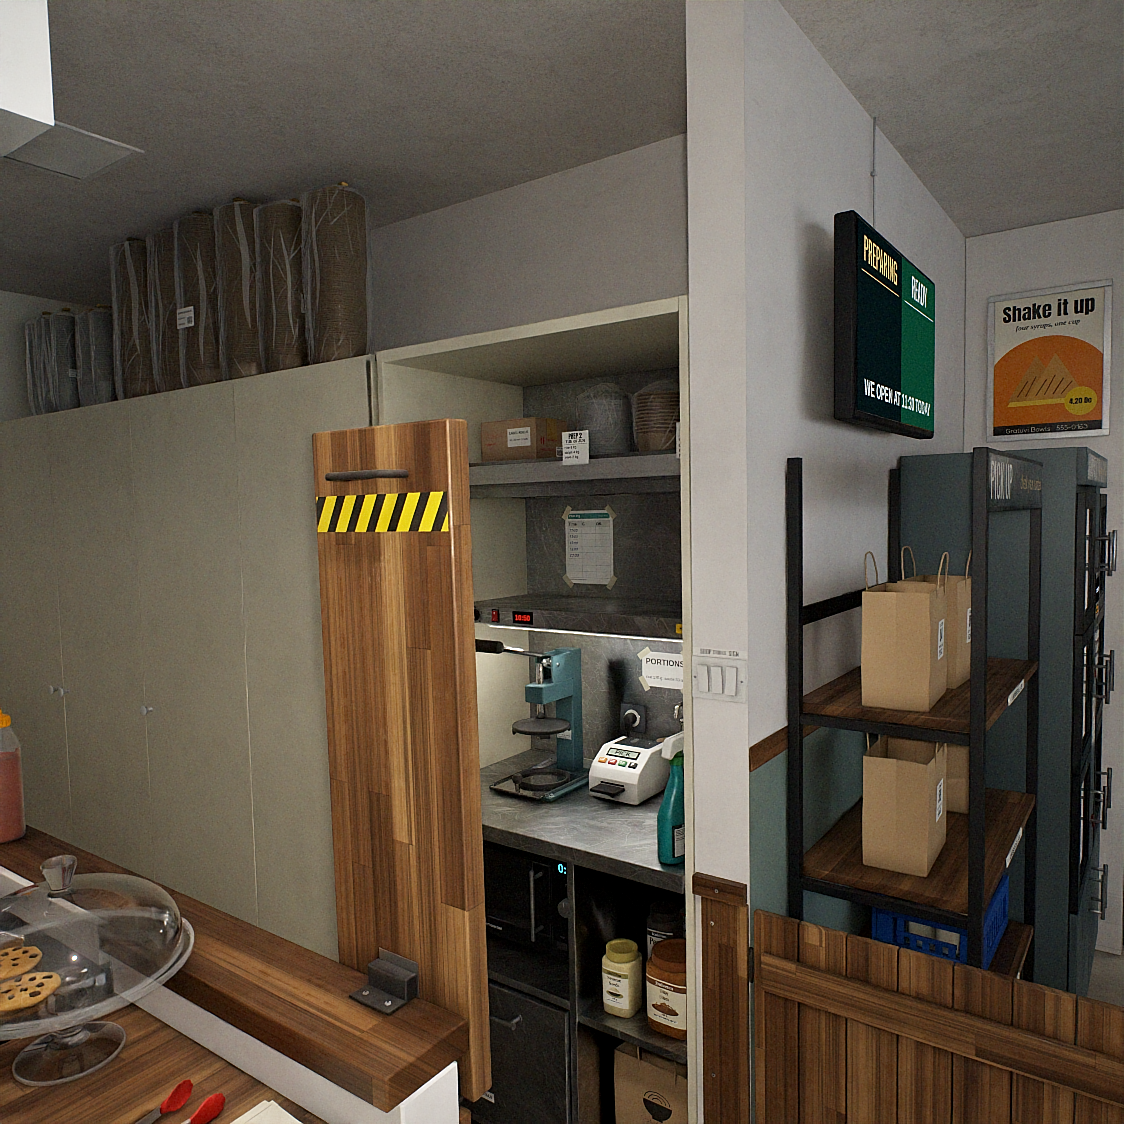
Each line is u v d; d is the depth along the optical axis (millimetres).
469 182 2601
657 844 1926
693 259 1661
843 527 2112
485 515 2526
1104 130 2329
